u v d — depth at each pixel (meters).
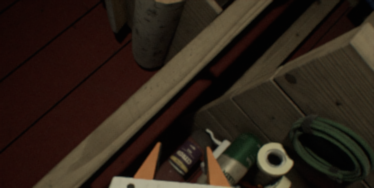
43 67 0.767
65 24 0.791
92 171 0.388
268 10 0.946
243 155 0.486
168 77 0.425
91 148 0.391
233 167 0.480
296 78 0.318
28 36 0.766
